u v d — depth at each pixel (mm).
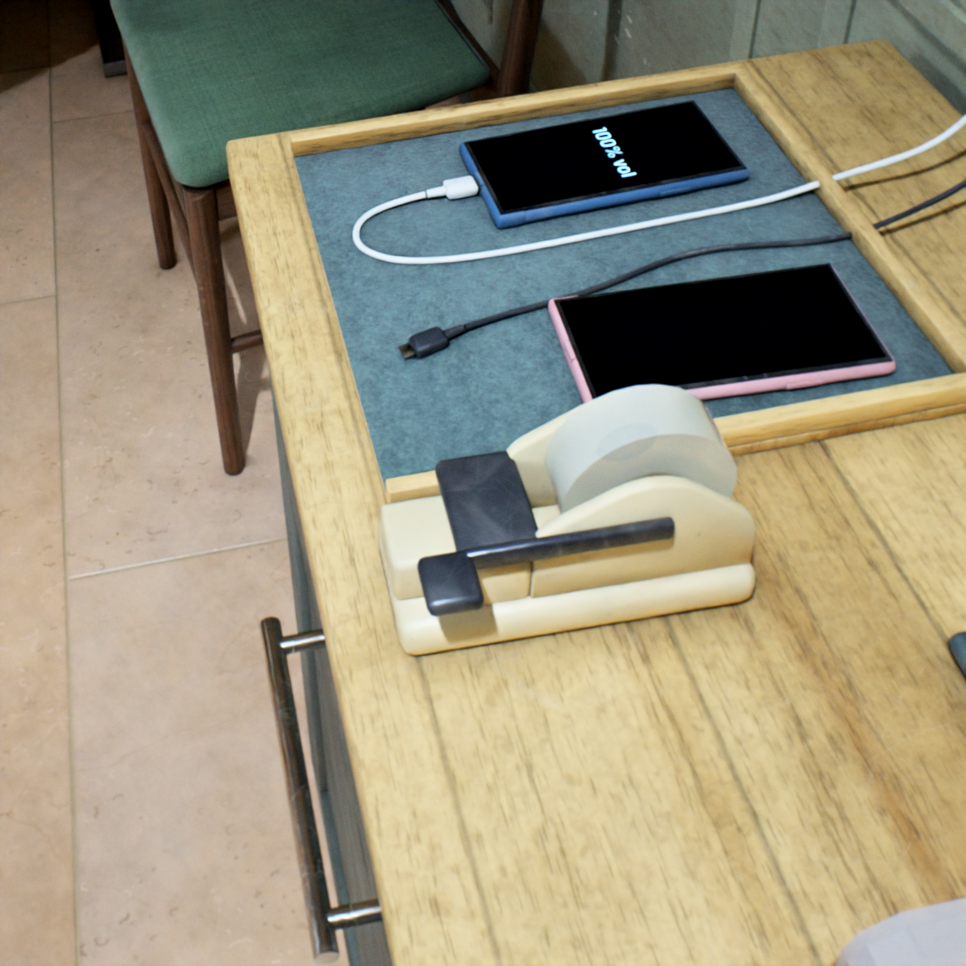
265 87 1446
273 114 1404
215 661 1422
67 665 1430
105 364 1784
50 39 2457
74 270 1940
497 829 486
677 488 507
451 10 1619
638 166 760
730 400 631
